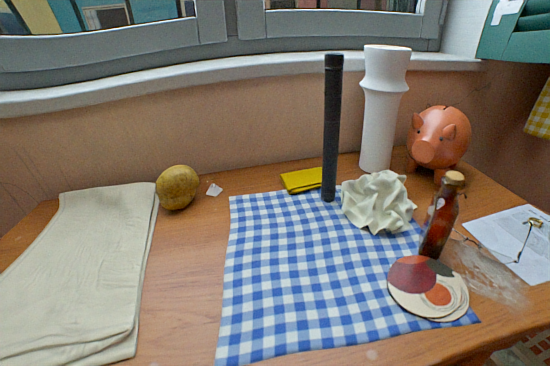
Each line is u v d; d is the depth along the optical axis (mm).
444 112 445
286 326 271
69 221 424
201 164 569
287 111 550
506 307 263
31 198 506
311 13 542
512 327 244
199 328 270
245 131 553
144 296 305
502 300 270
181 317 282
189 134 527
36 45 448
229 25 539
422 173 525
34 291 301
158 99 475
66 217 433
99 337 248
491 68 600
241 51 576
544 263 308
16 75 481
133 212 425
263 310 290
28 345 244
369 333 256
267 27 541
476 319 254
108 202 455
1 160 452
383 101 448
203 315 285
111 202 454
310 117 569
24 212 519
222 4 495
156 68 540
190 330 268
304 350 246
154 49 509
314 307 290
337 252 361
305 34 566
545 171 914
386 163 521
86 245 374
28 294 297
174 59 550
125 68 531
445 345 236
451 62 540
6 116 397
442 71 575
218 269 344
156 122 497
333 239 383
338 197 469
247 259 358
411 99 599
